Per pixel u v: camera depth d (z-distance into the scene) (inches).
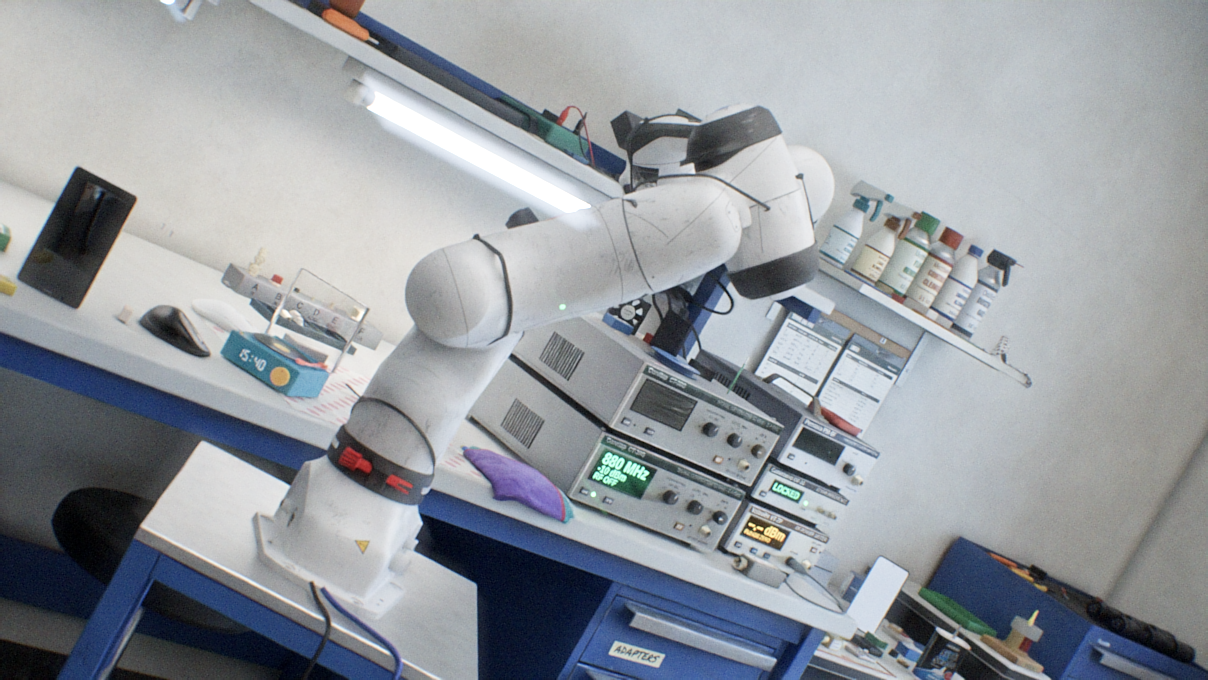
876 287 154.23
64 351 91.02
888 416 171.13
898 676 149.37
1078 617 170.36
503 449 121.86
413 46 126.93
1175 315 188.88
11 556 125.03
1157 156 177.90
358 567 79.20
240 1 121.65
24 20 114.49
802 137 152.56
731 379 132.87
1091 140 171.92
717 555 127.13
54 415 125.63
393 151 132.15
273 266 130.41
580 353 119.08
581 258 79.92
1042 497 188.33
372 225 133.52
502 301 79.10
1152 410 192.88
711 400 119.01
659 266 79.85
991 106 163.12
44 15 115.04
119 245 117.61
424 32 129.89
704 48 143.66
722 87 146.07
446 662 78.90
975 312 166.81
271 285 125.06
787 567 132.24
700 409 118.78
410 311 79.07
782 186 82.19
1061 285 177.42
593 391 117.15
